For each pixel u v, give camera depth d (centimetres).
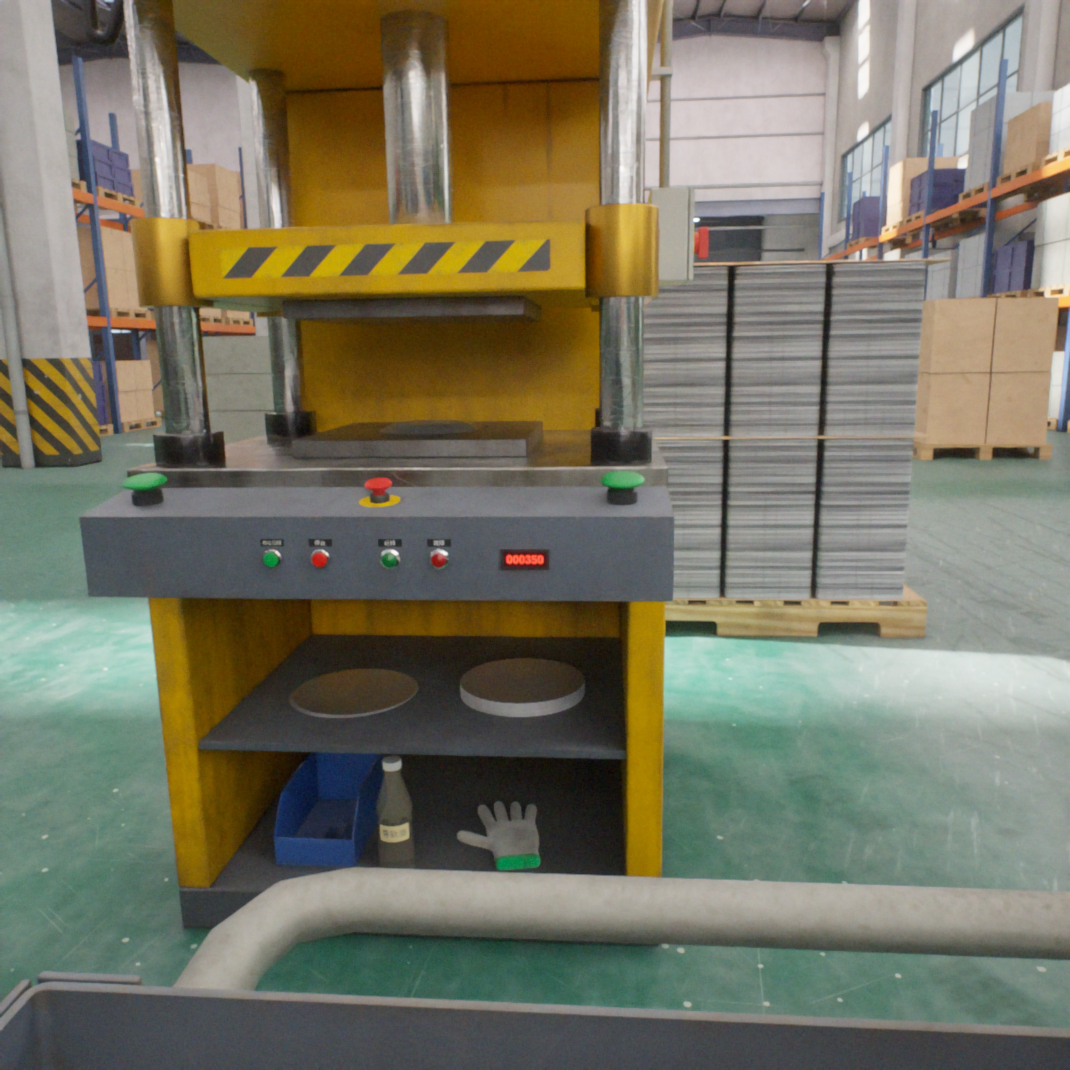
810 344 293.6
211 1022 24.2
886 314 289.6
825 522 305.0
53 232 792.9
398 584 125.6
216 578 127.7
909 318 289.4
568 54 170.8
